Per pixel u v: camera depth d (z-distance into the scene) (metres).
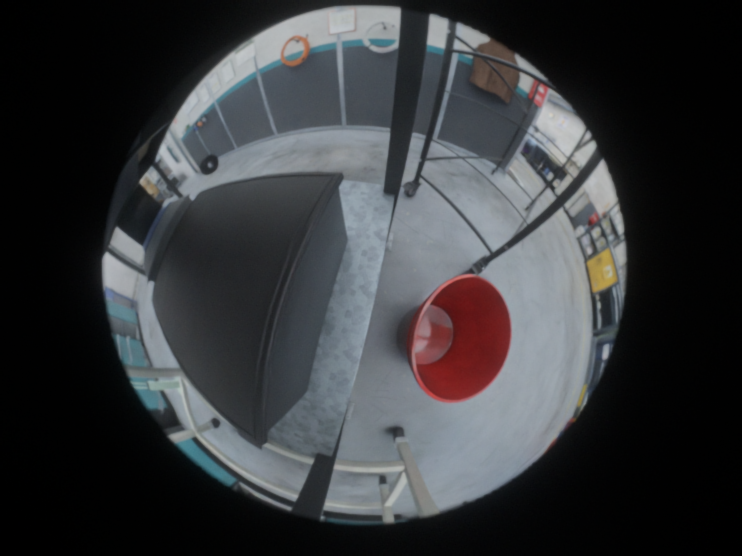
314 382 0.181
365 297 0.239
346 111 0.909
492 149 0.797
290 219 0.120
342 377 0.187
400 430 0.263
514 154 0.680
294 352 0.125
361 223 0.294
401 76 0.083
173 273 0.097
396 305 0.478
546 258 0.559
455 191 0.717
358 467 0.111
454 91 0.455
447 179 0.763
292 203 0.128
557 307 0.404
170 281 0.091
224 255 0.107
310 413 0.155
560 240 0.666
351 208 0.310
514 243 0.300
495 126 0.561
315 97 0.742
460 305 0.374
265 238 0.113
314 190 0.134
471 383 0.200
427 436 0.261
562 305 0.400
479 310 0.312
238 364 0.070
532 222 0.215
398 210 0.634
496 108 0.389
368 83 0.596
